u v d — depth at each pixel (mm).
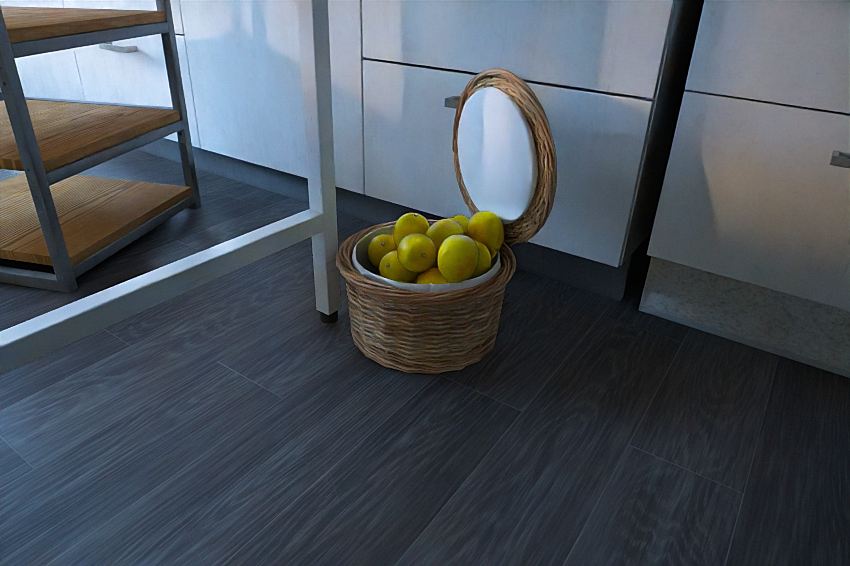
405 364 930
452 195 1209
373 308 907
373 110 1240
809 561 651
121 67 1709
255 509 694
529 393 902
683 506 718
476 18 1031
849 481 759
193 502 699
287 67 1332
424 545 659
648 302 1118
